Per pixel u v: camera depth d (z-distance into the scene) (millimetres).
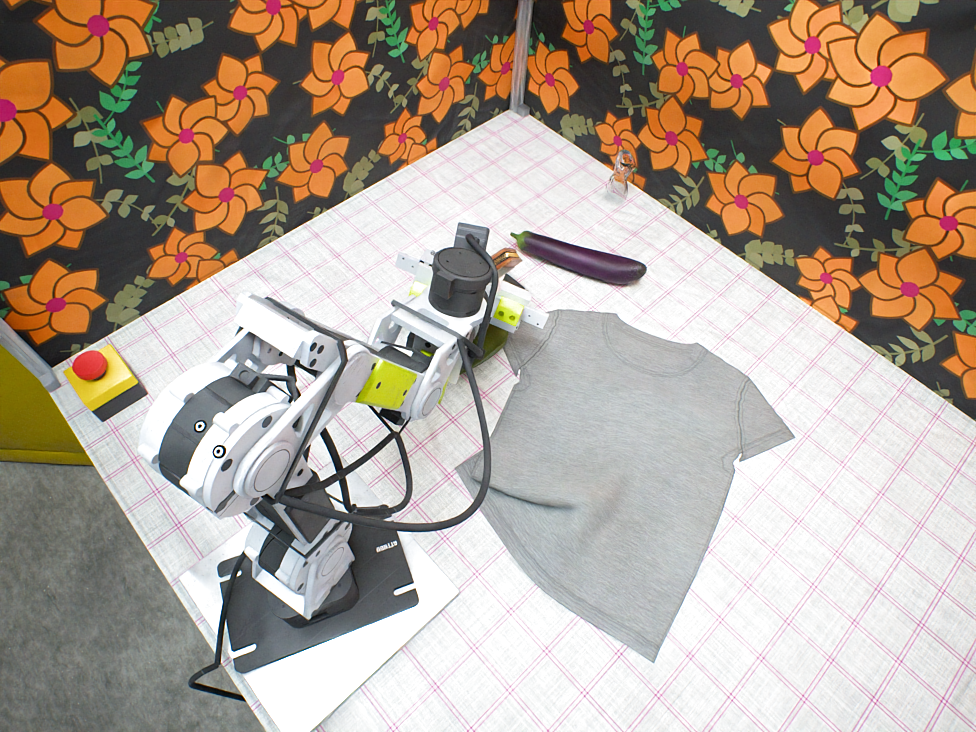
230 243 963
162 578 1405
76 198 747
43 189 712
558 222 1072
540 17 1066
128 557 1427
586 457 831
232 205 919
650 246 1050
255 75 809
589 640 711
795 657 708
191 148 812
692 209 1062
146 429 380
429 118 1095
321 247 1020
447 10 963
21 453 1482
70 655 1310
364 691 674
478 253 648
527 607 728
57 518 1468
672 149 1020
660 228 1074
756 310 984
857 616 735
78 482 1519
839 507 810
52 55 632
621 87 1025
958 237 765
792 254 963
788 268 984
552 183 1125
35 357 825
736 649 711
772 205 940
